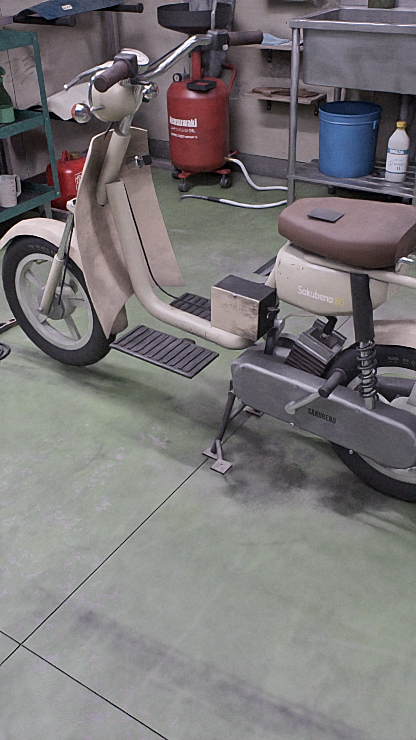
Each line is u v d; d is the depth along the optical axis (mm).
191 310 1943
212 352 1778
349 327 2409
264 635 1409
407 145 2889
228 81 3633
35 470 1849
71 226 1841
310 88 3409
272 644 1391
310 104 3447
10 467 1862
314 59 2828
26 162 3580
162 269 1983
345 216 1427
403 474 1668
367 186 2949
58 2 3111
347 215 1431
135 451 1899
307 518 1672
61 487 1791
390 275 1378
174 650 1388
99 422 2012
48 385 2178
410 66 2640
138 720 1272
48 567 1574
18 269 2111
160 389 2139
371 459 1697
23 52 3377
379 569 1537
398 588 1493
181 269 2839
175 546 1613
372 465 1704
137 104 1625
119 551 1606
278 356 1769
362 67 2739
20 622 1455
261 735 1240
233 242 3047
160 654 1381
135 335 1835
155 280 1890
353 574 1528
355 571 1535
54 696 1315
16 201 3172
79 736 1250
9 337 2432
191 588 1512
